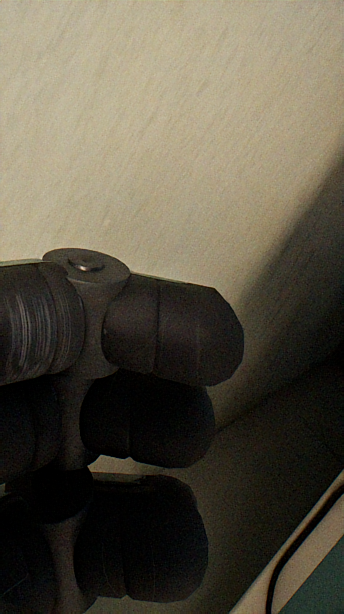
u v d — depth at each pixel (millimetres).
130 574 75
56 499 81
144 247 335
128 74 242
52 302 74
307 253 574
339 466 790
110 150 262
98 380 84
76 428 82
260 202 417
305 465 765
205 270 418
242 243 438
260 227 445
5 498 81
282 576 384
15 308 70
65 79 219
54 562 77
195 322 74
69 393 82
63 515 78
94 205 278
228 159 346
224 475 692
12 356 69
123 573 75
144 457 80
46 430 78
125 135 264
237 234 421
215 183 352
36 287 74
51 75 213
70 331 73
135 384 83
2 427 76
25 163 229
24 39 195
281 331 682
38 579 73
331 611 358
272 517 663
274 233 475
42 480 84
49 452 79
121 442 80
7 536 75
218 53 278
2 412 77
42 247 268
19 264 79
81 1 203
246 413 811
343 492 361
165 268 370
